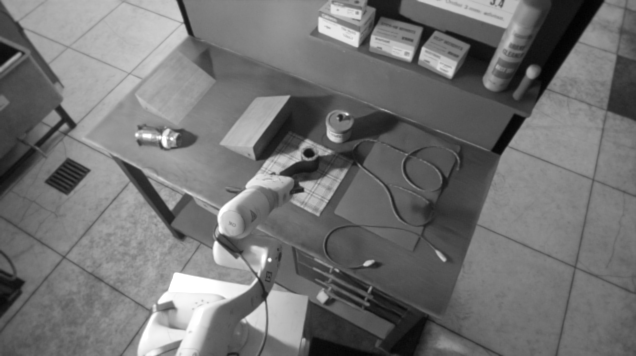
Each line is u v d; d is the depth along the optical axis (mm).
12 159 2425
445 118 1325
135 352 1866
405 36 1059
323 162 1321
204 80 1493
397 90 1331
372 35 1062
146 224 2200
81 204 2265
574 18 890
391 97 1370
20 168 2391
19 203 2269
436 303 1090
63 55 2886
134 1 3196
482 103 1203
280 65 1519
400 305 1236
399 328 1440
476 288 2011
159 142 1308
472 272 2053
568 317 1934
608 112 2588
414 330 1915
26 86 2126
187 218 1996
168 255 2109
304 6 1240
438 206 1239
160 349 847
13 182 2341
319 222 1214
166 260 2095
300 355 1719
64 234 2171
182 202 2042
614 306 1958
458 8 1004
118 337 1900
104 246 2135
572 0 863
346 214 1223
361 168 1307
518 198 2270
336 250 1169
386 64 1093
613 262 2073
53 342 1887
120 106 1452
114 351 1868
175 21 3064
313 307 1973
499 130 1253
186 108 1437
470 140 1348
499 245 2127
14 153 2447
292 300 1260
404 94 1330
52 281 2038
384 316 1417
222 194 1265
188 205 2033
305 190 1268
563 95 2663
